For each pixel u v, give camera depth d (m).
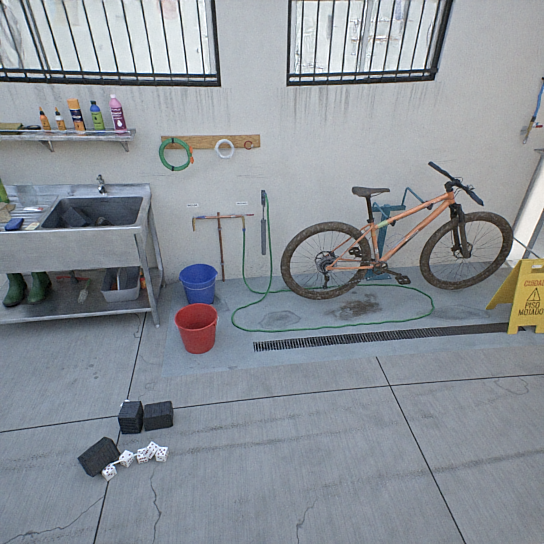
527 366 2.987
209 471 2.305
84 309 3.127
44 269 2.826
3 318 3.043
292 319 3.346
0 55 2.691
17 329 3.244
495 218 3.223
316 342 3.221
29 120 2.884
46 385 2.797
